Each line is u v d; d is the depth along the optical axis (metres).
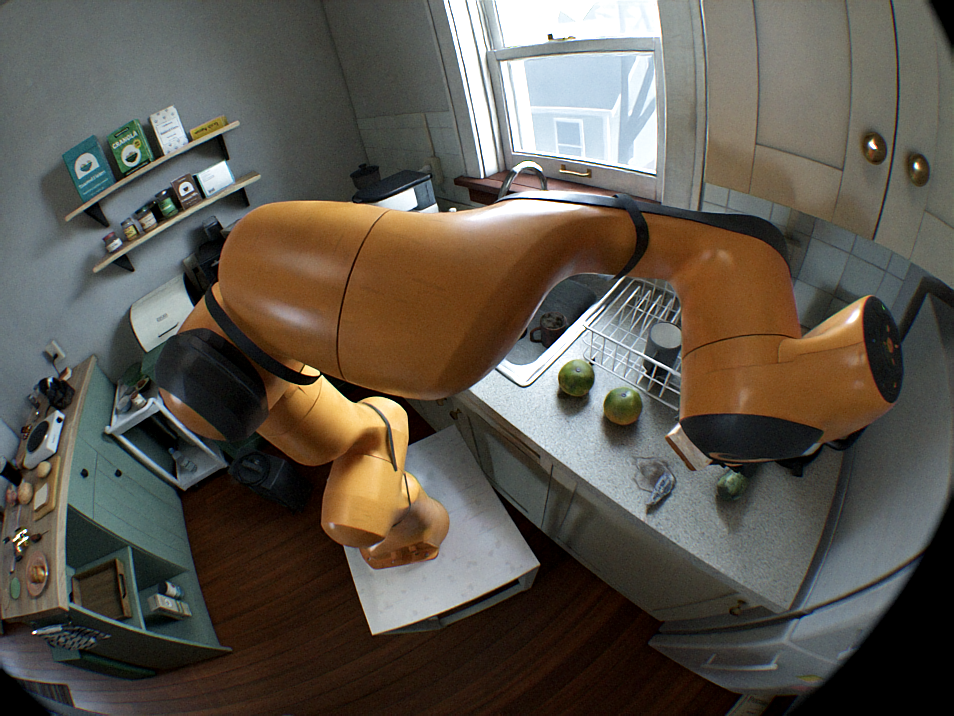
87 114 1.001
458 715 0.496
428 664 0.709
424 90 1.262
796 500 0.272
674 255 0.195
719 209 0.597
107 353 1.377
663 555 0.444
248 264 0.175
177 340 0.205
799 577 0.155
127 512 0.900
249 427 0.220
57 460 0.687
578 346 0.768
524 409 0.671
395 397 1.885
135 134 1.081
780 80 0.198
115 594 0.558
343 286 0.158
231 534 1.272
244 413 0.209
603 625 0.682
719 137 0.296
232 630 0.821
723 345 0.154
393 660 0.738
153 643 0.476
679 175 0.641
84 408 1.039
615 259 0.210
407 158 1.622
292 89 1.582
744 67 0.225
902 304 0.208
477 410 0.873
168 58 1.153
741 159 0.284
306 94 1.635
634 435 0.542
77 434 0.891
